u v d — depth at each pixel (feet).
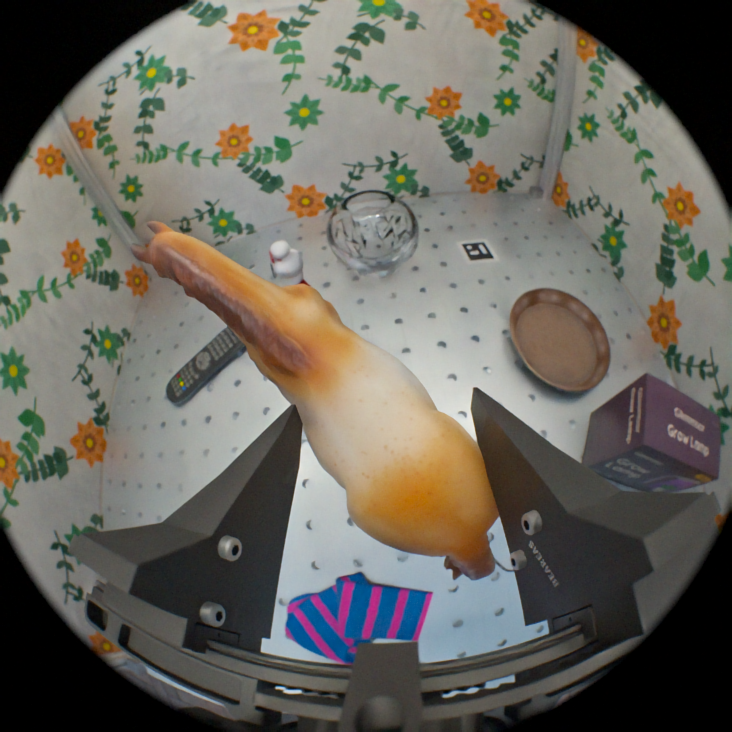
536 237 1.583
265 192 1.703
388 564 0.882
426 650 0.666
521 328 1.256
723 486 0.435
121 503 1.078
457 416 1.126
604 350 1.078
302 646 0.690
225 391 1.333
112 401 1.412
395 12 0.676
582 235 1.567
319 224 1.888
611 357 1.115
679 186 0.558
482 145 1.513
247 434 1.209
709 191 0.367
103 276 1.398
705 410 0.501
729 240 0.355
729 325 0.479
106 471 1.181
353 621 0.714
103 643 0.463
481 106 1.241
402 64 1.009
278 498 0.258
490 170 1.695
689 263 0.687
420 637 0.704
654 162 0.650
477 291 1.416
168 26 0.432
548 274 1.419
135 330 1.704
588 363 1.108
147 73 0.663
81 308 1.193
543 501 0.167
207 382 1.375
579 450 0.953
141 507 1.066
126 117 0.855
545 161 1.552
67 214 0.957
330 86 1.117
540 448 0.198
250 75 0.948
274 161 1.511
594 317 1.150
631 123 0.645
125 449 1.241
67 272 1.046
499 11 0.554
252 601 0.182
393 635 0.713
